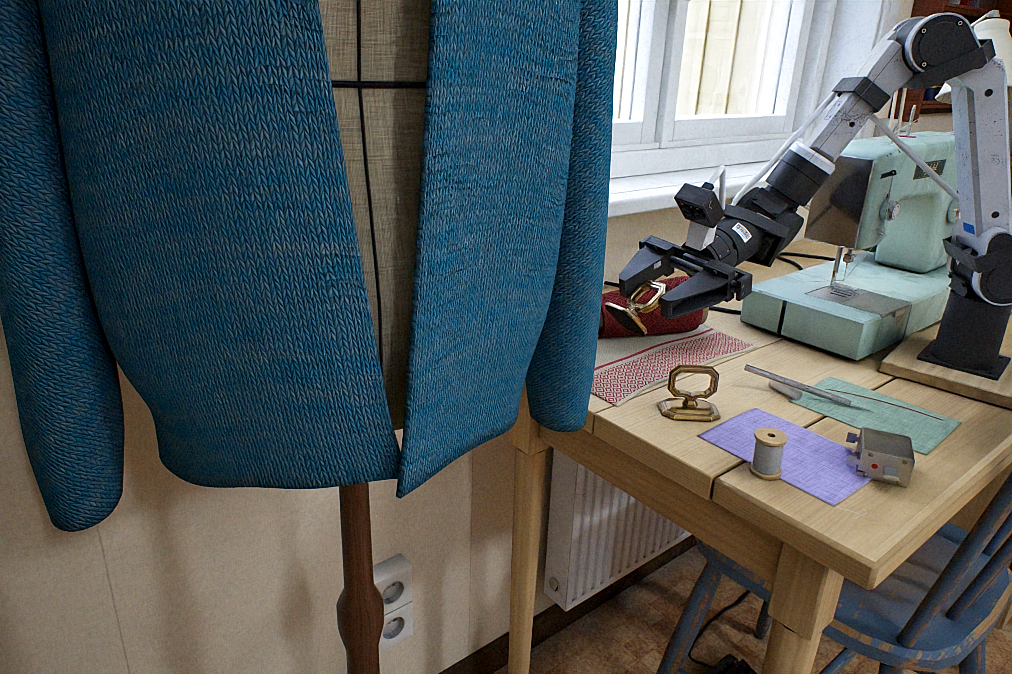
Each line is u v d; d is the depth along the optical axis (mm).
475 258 494
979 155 789
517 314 548
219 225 420
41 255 446
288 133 402
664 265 835
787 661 679
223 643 942
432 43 409
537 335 595
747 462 687
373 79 458
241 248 424
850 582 956
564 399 683
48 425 492
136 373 484
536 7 463
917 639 841
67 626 800
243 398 466
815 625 648
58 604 786
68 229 459
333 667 1085
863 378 882
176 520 845
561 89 501
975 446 731
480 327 521
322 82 397
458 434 535
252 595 948
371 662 734
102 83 397
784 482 656
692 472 679
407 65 464
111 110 403
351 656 726
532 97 485
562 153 529
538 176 514
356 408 468
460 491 1144
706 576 1072
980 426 772
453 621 1235
